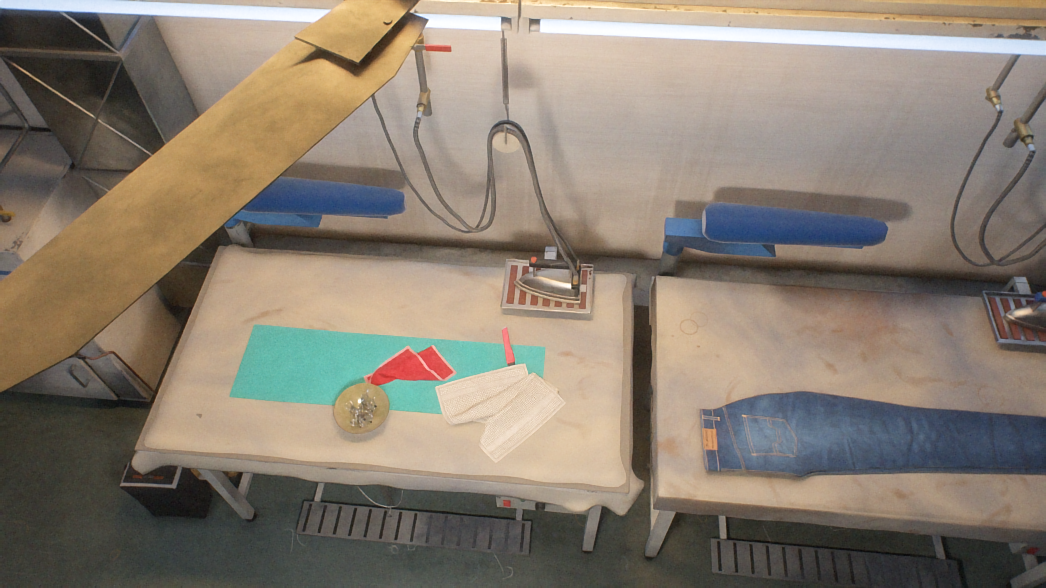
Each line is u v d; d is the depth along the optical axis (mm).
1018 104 2296
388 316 2574
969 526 2146
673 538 2960
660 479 2225
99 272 496
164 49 2402
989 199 2625
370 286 2649
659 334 2514
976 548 2917
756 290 2606
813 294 2592
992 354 2443
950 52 2175
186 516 3021
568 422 2334
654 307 2611
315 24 639
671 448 2276
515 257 3075
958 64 2204
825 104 2366
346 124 2636
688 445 2281
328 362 2469
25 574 2925
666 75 2336
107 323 473
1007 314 2444
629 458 2265
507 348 2470
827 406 2335
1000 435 2269
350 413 2339
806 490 2193
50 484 3135
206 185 540
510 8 1609
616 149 2607
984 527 2140
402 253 3098
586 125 2532
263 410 2377
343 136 2685
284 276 2681
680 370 2430
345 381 2428
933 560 2822
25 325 473
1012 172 2516
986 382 2385
